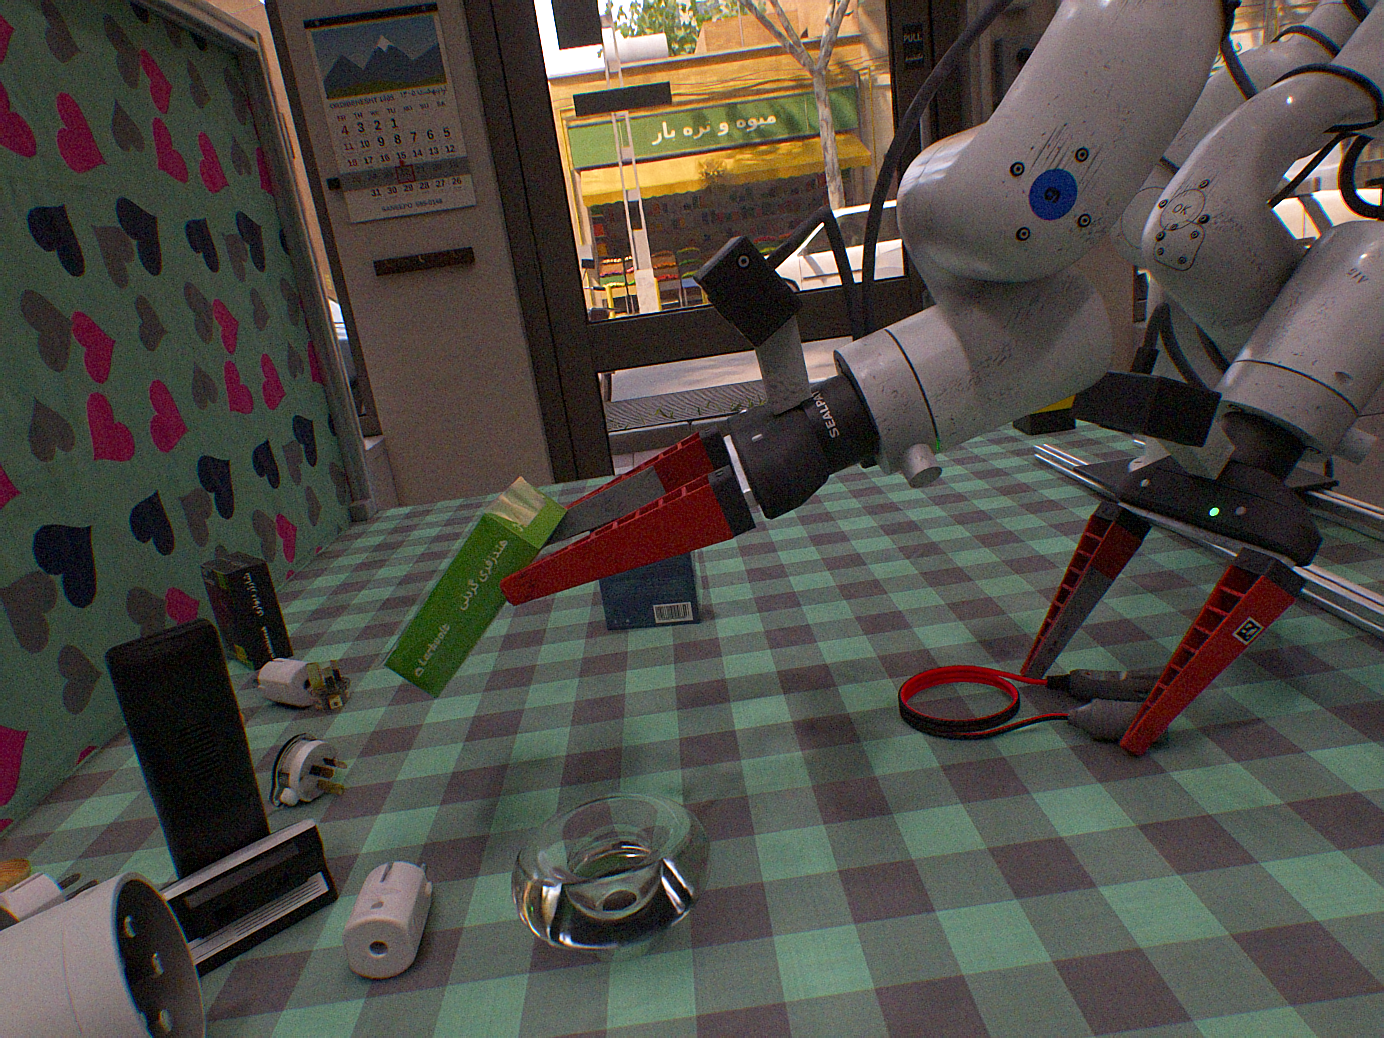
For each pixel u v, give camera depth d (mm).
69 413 772
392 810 590
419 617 476
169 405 927
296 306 1292
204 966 464
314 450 1281
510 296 2206
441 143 2094
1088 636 688
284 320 1244
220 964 470
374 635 903
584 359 2337
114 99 910
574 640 820
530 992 424
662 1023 396
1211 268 562
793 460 437
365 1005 430
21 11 787
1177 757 527
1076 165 379
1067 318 448
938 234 430
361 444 1396
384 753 666
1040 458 1161
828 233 478
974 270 422
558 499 1338
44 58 809
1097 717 544
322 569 1157
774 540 1014
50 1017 320
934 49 2174
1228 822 468
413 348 2226
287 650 875
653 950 438
